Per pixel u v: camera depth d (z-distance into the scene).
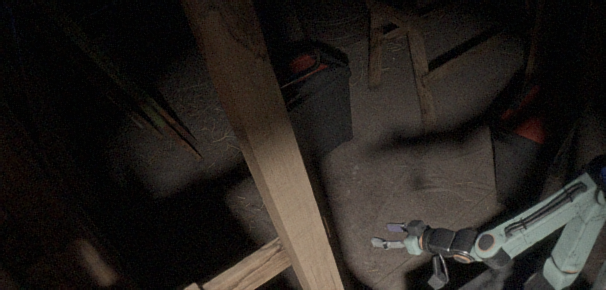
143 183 2.778
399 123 2.689
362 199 2.382
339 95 2.440
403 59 3.076
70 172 2.388
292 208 0.726
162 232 2.490
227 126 2.973
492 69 2.839
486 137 2.481
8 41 2.460
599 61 2.184
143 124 2.884
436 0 3.493
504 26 3.116
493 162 2.357
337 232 2.277
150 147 2.990
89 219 1.890
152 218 2.572
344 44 3.300
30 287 1.037
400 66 3.033
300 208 0.736
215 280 0.831
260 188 0.731
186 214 2.545
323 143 2.572
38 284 1.044
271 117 0.619
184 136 2.837
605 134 2.297
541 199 1.987
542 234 0.741
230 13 0.517
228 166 2.732
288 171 0.683
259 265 0.853
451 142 2.511
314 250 0.810
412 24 2.280
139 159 2.929
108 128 3.229
